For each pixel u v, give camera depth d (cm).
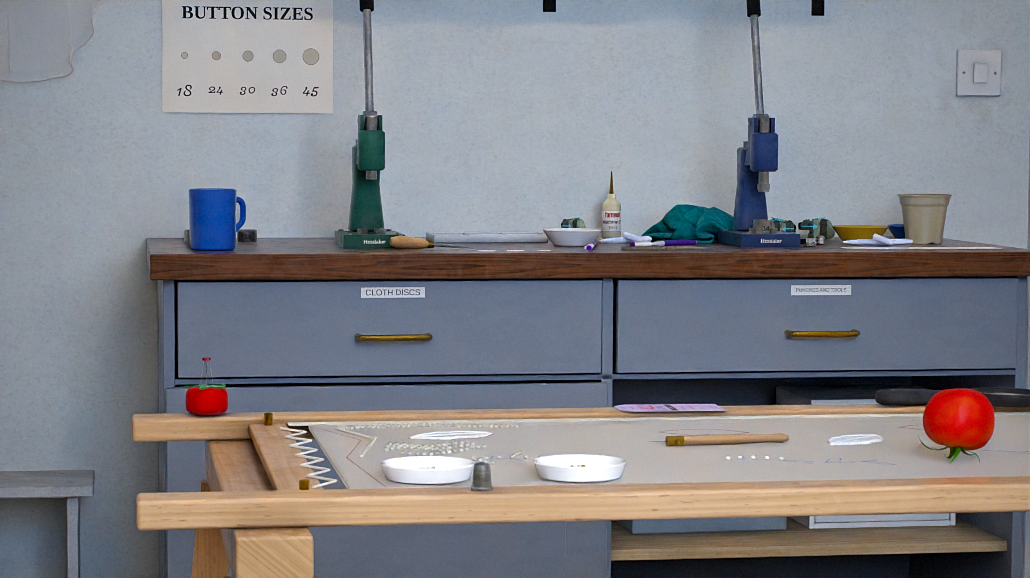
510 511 191.0
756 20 405.6
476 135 430.0
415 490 192.3
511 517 191.0
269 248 384.0
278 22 422.5
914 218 411.2
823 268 381.7
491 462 211.9
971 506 197.3
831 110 440.4
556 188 433.0
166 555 371.6
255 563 184.1
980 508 197.4
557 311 377.4
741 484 196.5
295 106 424.0
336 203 426.7
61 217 419.0
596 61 432.7
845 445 226.6
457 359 375.2
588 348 378.6
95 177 419.5
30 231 418.3
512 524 377.8
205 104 421.4
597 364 379.0
